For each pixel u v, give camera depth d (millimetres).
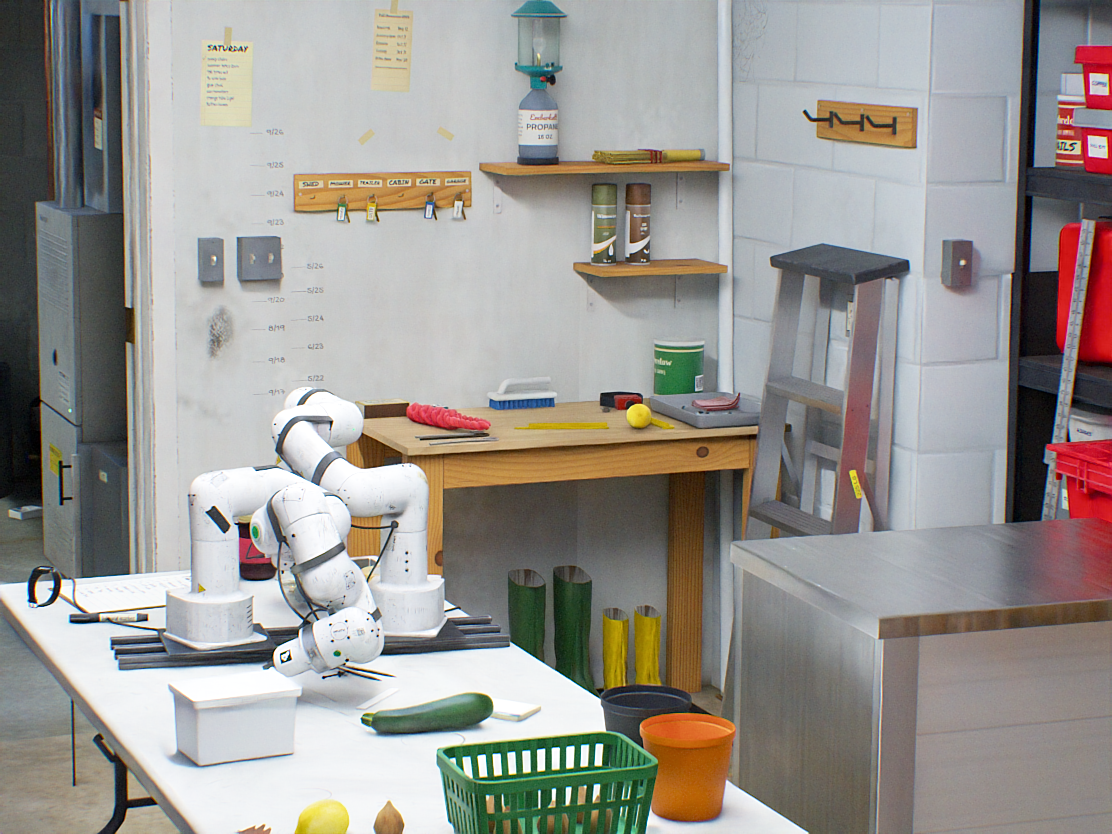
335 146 6281
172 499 6248
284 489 4027
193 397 6241
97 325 7798
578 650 6524
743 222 6581
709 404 6466
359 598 4023
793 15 6268
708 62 6629
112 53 7714
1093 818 3891
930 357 5805
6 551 8480
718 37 6569
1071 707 3847
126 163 6282
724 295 6634
